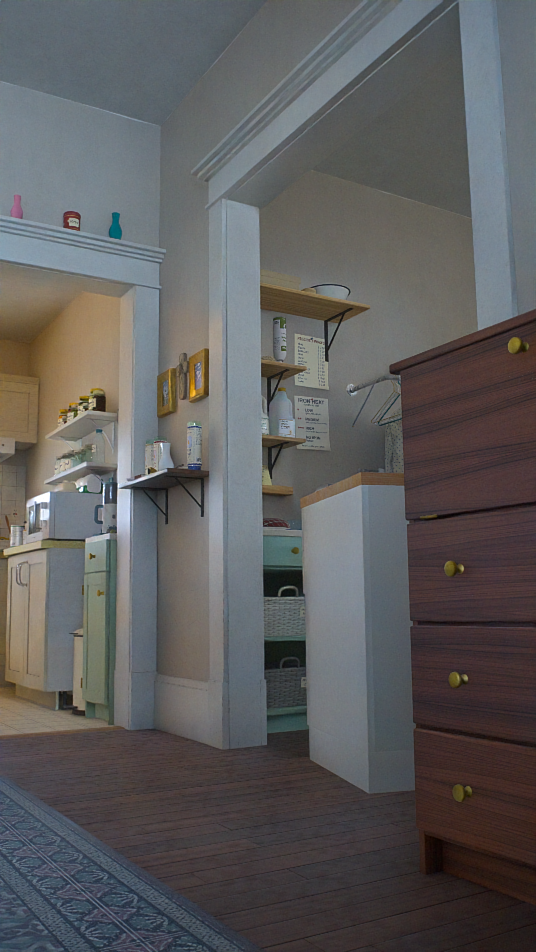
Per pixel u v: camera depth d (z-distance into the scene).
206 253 3.663
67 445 5.689
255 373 3.490
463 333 5.116
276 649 4.135
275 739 3.434
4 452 6.039
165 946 1.325
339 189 4.767
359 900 1.544
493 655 1.539
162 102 4.022
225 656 3.259
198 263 3.726
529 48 2.110
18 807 2.266
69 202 3.922
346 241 4.742
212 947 1.320
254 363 3.494
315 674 2.943
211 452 3.452
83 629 4.206
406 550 2.558
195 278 3.743
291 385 4.424
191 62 3.722
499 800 1.502
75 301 5.750
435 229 5.112
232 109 3.538
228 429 3.390
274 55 3.255
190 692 3.479
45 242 3.813
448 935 1.369
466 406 1.640
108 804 2.327
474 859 1.629
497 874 1.576
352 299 4.709
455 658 1.623
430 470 1.718
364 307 4.385
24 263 3.741
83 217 3.948
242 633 3.303
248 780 2.636
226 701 3.233
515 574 1.507
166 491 3.851
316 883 1.643
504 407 1.554
